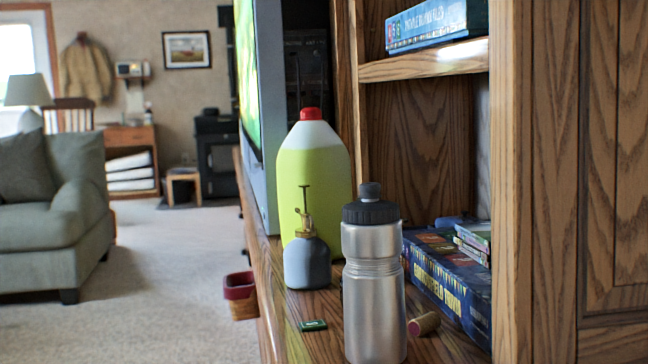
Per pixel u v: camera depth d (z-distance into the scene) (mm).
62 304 3384
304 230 1046
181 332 2898
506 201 657
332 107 1715
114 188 6764
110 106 7025
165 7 6975
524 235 646
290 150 1166
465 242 933
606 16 633
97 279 3830
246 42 1947
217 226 5227
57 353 2722
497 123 665
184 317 3094
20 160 3788
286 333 858
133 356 2652
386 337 726
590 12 633
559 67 627
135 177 6780
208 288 3545
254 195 2049
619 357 683
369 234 710
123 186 6772
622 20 631
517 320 657
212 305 3253
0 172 3731
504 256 671
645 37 638
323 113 1399
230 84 7067
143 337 2859
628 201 659
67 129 6987
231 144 6467
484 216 1413
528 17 615
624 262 668
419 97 1411
